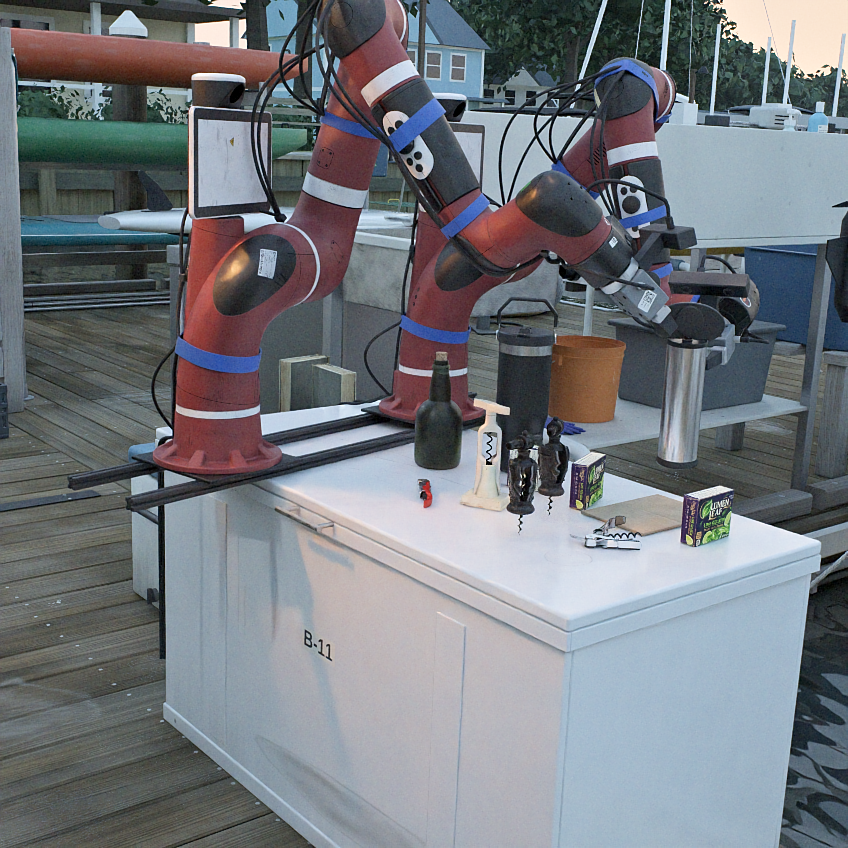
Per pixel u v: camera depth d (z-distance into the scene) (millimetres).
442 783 1699
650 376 3933
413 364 2325
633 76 2090
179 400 1929
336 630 1879
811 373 4036
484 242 1769
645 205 2103
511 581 1558
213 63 7735
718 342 1903
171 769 2227
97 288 8501
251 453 1948
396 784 1797
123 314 7579
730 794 1776
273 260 1841
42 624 2846
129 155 7548
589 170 2315
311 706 1964
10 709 2430
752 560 1677
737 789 1786
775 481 4344
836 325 4367
